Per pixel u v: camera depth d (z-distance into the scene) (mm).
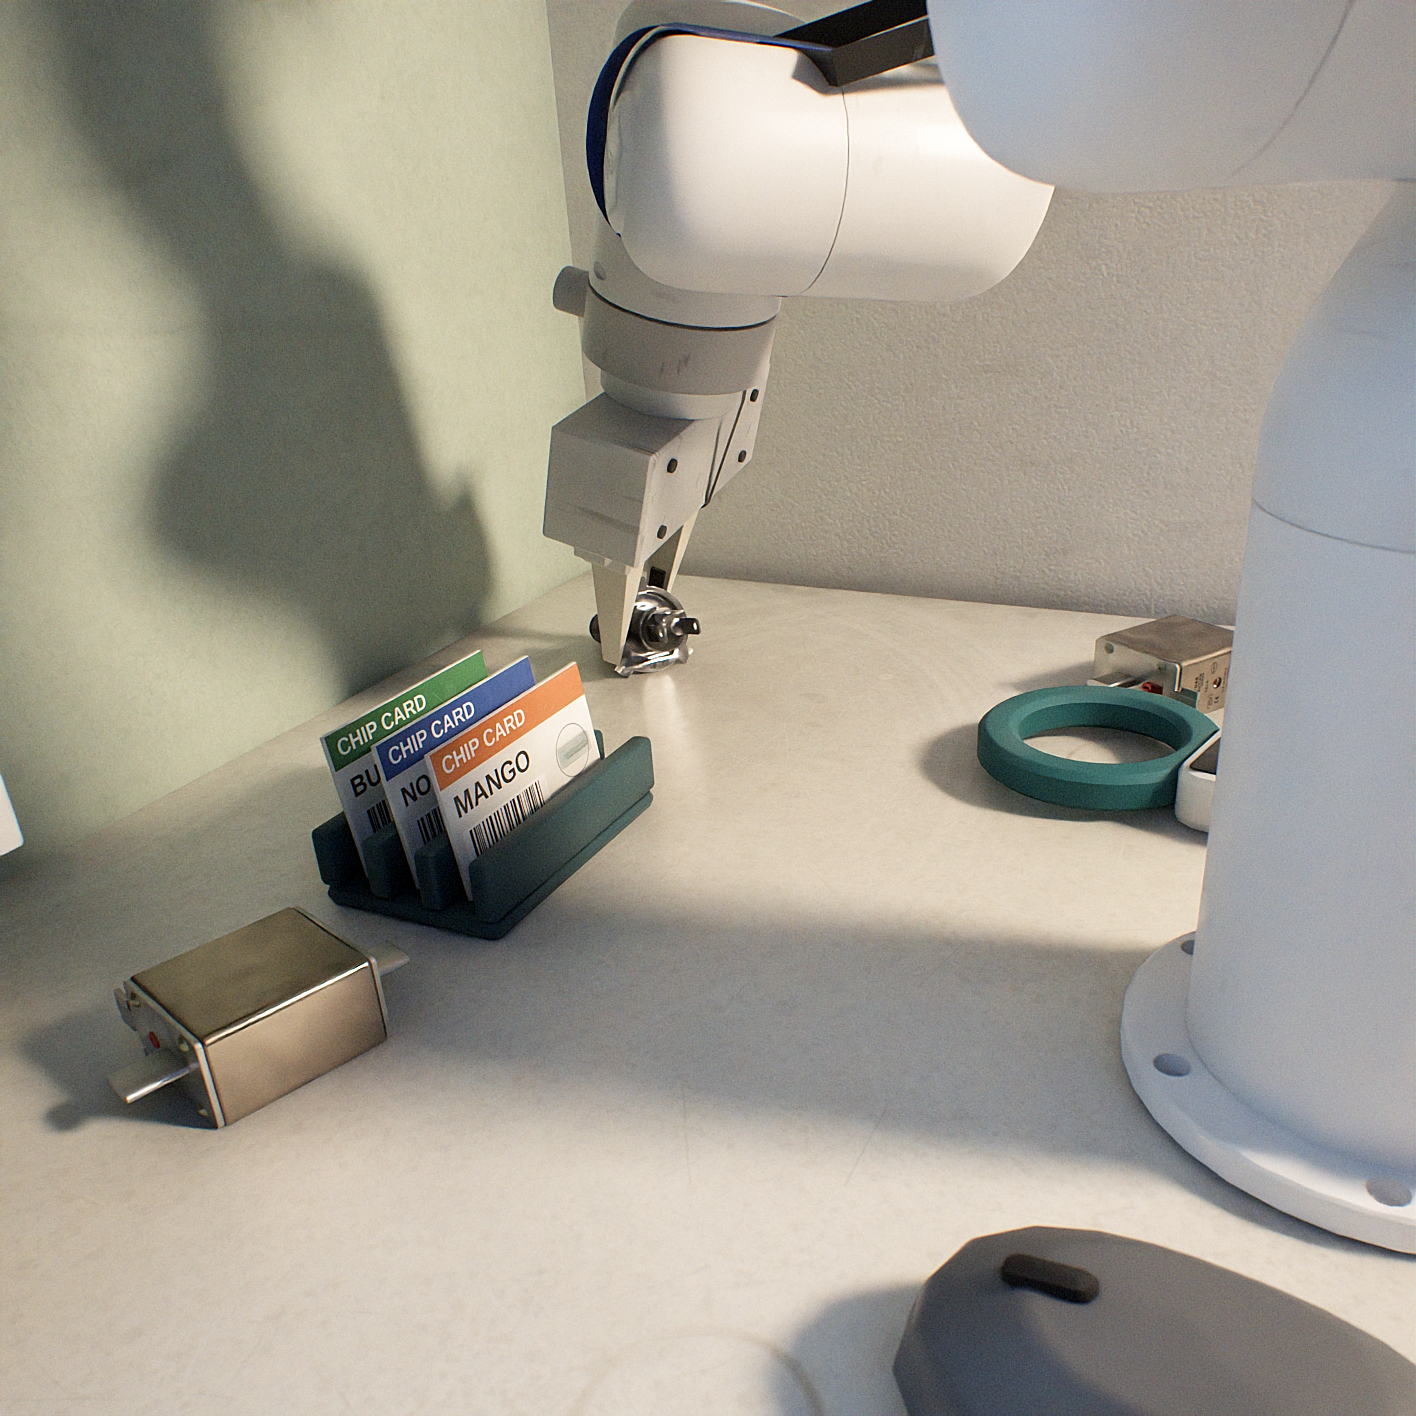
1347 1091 278
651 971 380
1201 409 612
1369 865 255
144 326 475
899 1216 287
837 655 618
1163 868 421
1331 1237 276
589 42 662
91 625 473
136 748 499
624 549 506
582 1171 305
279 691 564
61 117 434
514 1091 333
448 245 622
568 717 452
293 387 545
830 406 690
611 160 378
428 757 388
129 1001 342
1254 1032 292
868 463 694
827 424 695
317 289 550
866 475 698
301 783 512
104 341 461
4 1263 287
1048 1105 319
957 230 394
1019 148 204
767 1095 327
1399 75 185
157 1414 249
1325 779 257
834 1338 258
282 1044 329
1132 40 177
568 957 389
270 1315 270
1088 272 607
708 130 357
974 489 675
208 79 484
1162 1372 209
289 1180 307
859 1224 286
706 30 393
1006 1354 220
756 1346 257
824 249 387
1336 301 252
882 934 393
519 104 656
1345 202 552
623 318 476
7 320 427
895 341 660
